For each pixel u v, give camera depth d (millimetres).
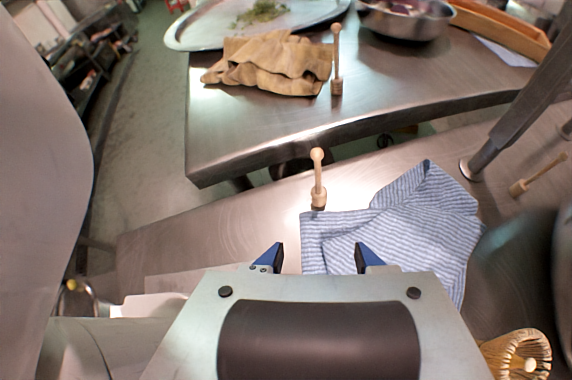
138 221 1312
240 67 320
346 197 289
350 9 460
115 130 1787
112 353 78
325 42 388
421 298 76
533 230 231
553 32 950
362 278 91
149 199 1373
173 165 1467
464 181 277
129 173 1506
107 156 1644
